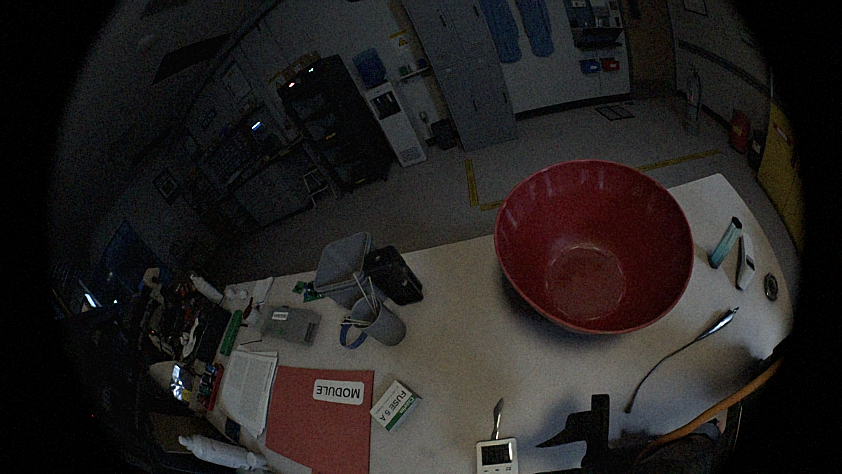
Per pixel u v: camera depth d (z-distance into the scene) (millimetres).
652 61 1506
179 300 1155
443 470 219
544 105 2351
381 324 359
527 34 1768
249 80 2199
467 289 434
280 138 2863
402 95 2316
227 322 675
